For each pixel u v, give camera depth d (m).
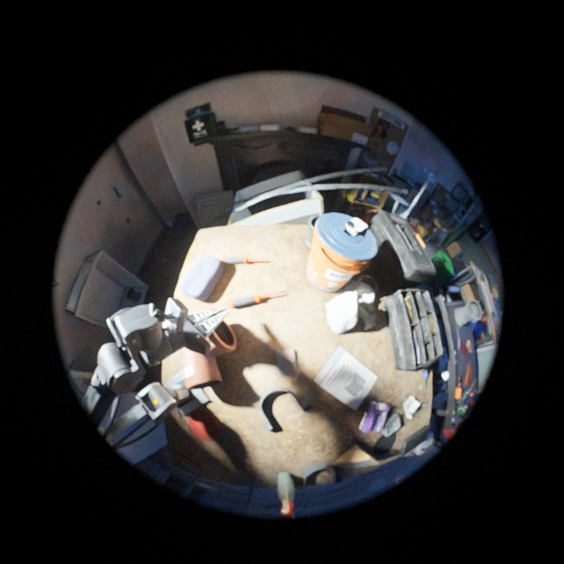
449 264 1.095
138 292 1.144
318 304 0.514
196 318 0.317
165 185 1.207
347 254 0.313
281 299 0.520
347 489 0.436
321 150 0.776
